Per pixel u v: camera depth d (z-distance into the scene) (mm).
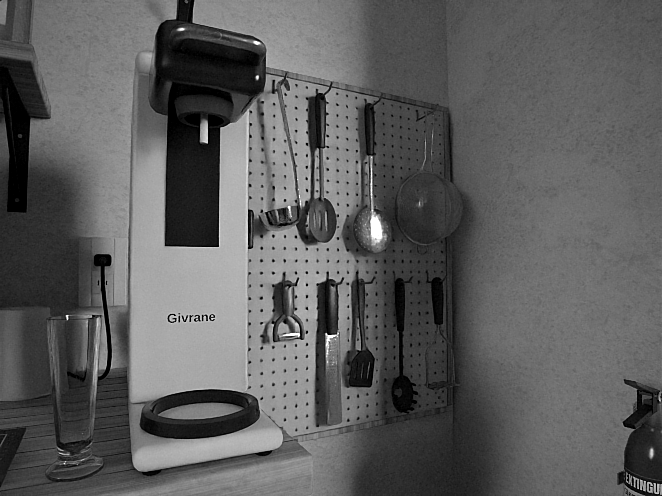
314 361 937
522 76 966
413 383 1002
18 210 712
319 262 951
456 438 1127
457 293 1138
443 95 1169
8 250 707
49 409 525
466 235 1113
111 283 745
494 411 1020
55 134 746
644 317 734
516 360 969
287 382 906
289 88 875
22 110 684
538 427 914
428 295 1089
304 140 946
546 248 909
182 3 851
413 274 1069
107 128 785
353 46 1041
